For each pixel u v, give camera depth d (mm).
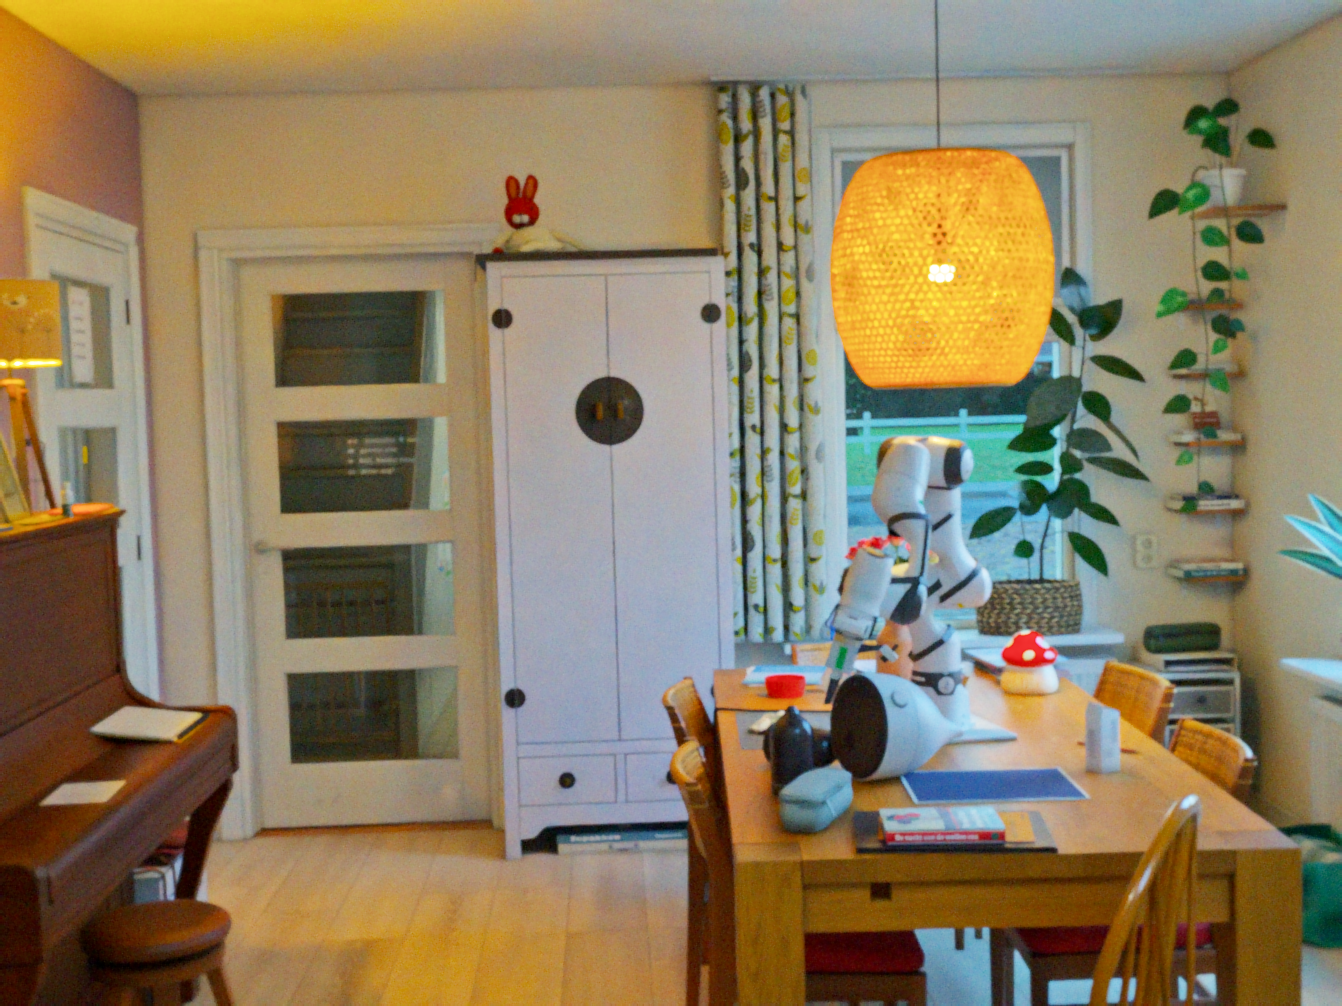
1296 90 5432
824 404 6001
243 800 6025
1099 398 5855
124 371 5614
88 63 5313
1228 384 5637
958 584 3784
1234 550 6094
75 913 2945
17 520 3709
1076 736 3769
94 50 5134
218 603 5962
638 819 5650
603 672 5616
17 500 3760
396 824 6172
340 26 4907
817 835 2975
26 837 2961
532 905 5120
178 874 4173
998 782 3329
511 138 5923
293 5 4640
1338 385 5187
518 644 5599
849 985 3254
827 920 2846
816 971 3268
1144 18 5099
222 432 5931
